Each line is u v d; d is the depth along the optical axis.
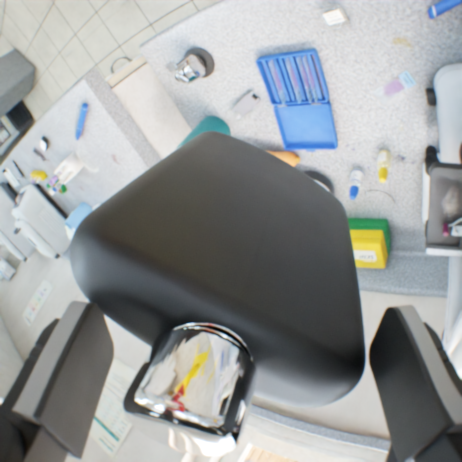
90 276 0.066
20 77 1.775
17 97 1.956
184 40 0.463
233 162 0.124
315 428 0.452
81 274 0.068
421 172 0.447
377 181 0.517
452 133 0.310
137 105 0.582
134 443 0.604
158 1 1.123
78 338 0.059
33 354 0.055
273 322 0.065
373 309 0.595
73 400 0.051
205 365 0.052
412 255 0.602
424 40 0.275
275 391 0.069
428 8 0.241
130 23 1.287
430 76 0.310
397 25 0.281
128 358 0.829
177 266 0.066
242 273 0.073
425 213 0.466
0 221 1.337
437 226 0.296
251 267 0.076
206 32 0.434
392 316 0.065
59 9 1.309
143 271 0.064
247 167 0.125
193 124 0.627
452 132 0.309
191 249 0.072
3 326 1.366
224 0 0.373
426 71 0.308
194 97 0.565
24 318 1.335
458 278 0.324
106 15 1.275
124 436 0.627
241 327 0.063
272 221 0.098
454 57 0.268
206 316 0.063
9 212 1.382
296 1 0.327
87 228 0.069
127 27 1.316
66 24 1.401
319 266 0.092
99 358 0.068
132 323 0.069
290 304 0.072
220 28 0.418
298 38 0.379
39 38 1.575
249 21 0.388
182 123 0.685
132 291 0.064
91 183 0.807
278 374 0.065
